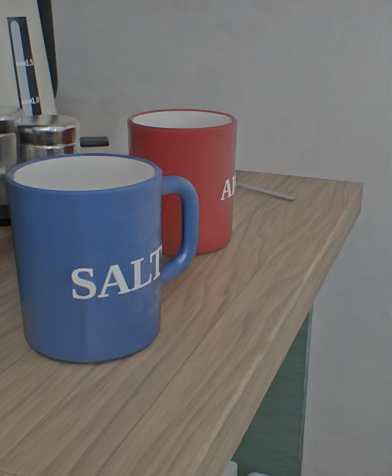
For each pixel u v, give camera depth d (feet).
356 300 2.461
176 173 1.572
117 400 1.087
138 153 1.602
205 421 1.036
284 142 2.367
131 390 1.114
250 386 1.172
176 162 1.563
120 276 1.135
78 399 1.089
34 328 1.189
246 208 2.025
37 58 2.079
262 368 1.240
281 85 2.307
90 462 0.945
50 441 0.988
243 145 2.425
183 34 2.372
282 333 1.367
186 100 2.448
